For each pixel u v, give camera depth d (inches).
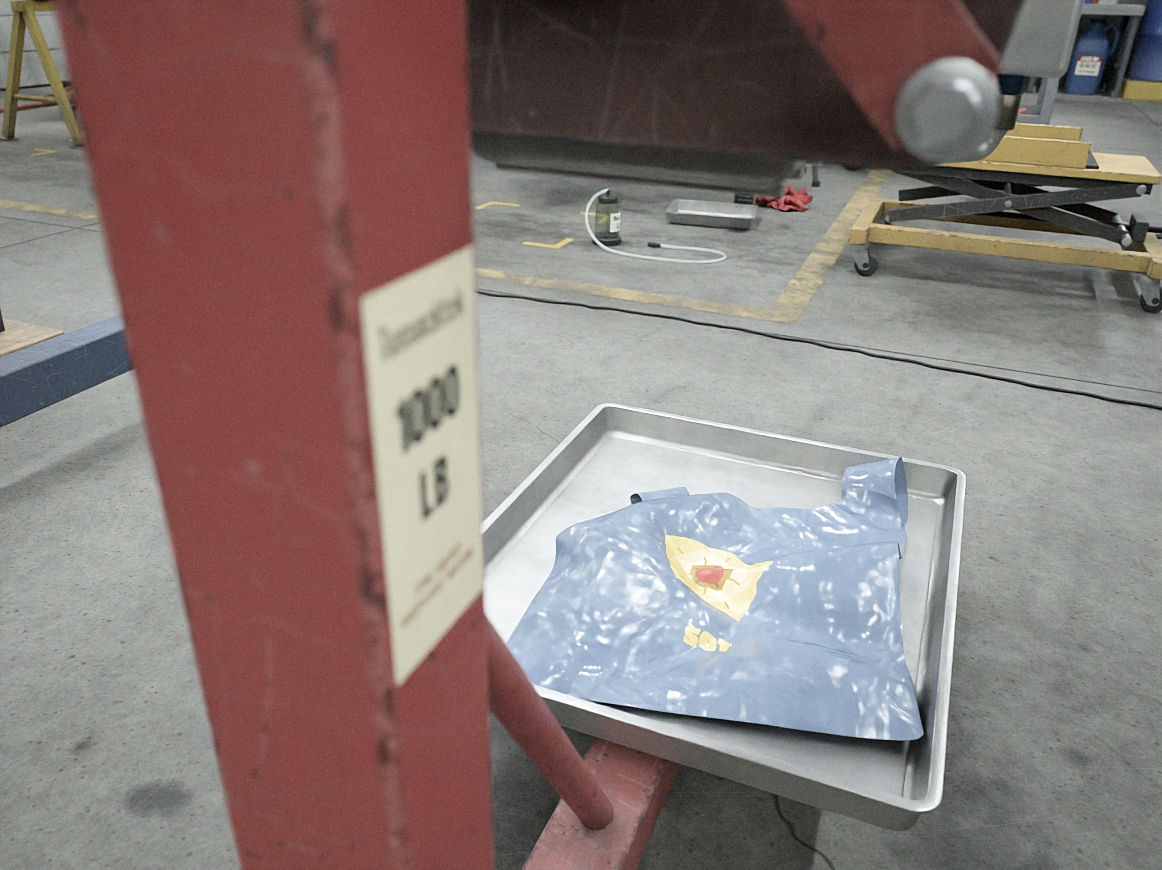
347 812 10.82
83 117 7.97
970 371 69.98
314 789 10.89
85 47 7.65
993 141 24.11
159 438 9.34
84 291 83.21
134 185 8.06
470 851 12.85
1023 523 50.61
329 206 7.40
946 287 90.41
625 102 14.00
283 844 11.67
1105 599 44.43
